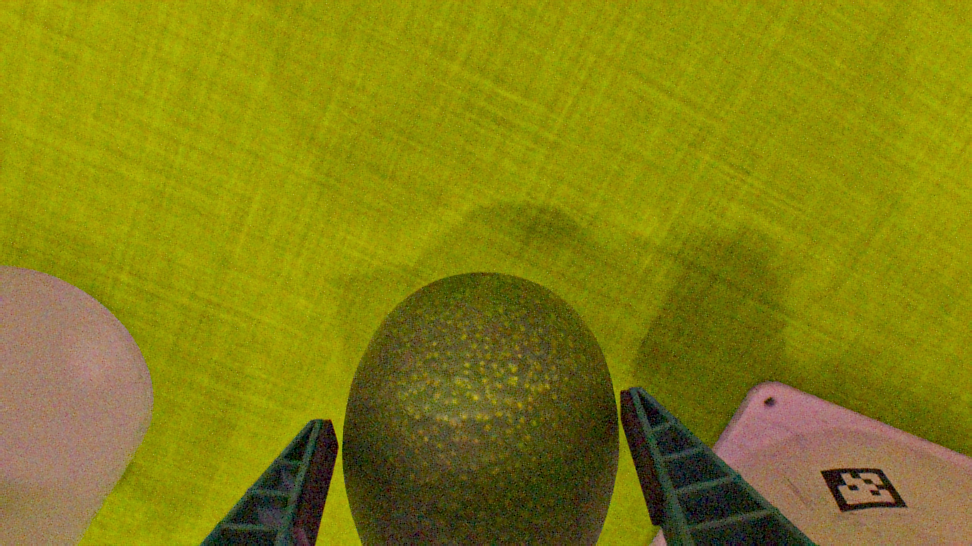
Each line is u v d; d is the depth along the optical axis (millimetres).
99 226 222
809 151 225
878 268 242
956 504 222
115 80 206
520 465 130
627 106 217
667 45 210
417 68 209
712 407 260
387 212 225
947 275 244
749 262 238
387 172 220
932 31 212
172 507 264
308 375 246
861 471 233
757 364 254
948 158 228
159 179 217
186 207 221
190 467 258
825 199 231
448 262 233
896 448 253
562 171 223
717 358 252
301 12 201
